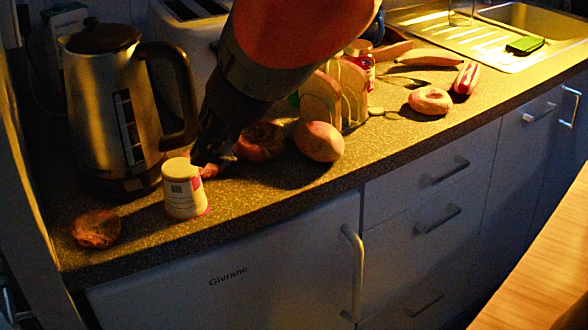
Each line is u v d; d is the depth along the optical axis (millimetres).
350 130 900
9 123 455
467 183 1086
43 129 787
